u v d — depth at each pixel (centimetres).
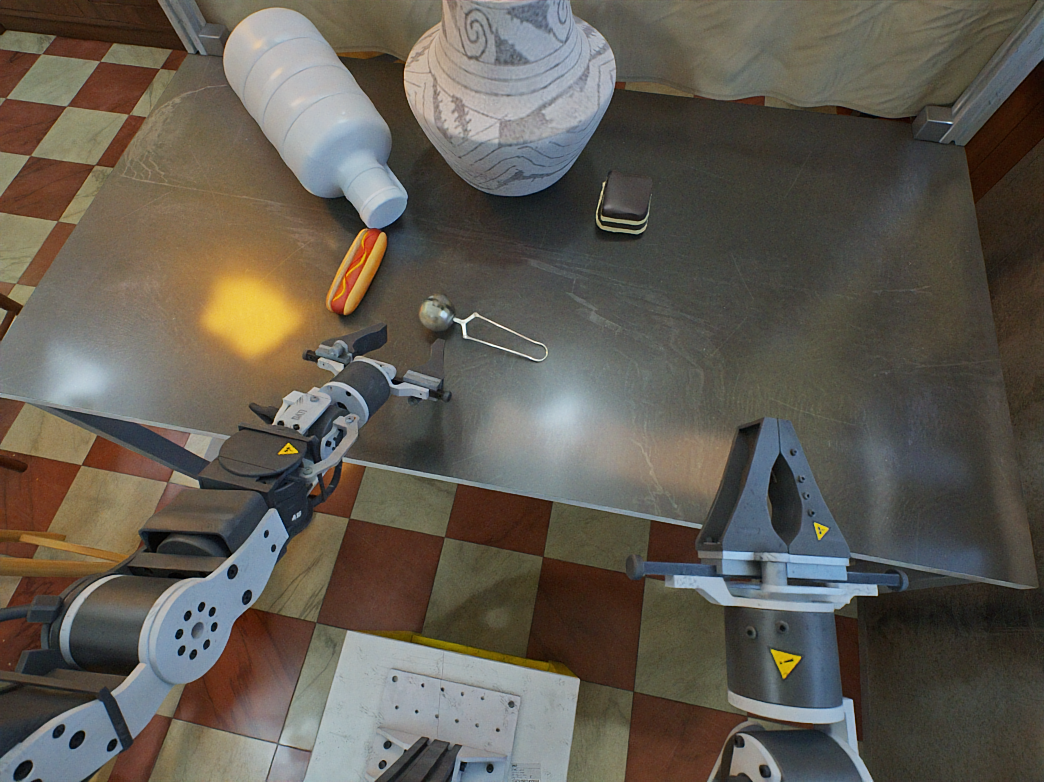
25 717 24.8
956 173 84.9
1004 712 75.9
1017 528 63.4
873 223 81.3
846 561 30.7
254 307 77.3
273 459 41.7
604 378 71.9
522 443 68.6
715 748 116.6
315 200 84.9
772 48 84.9
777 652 27.2
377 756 75.3
